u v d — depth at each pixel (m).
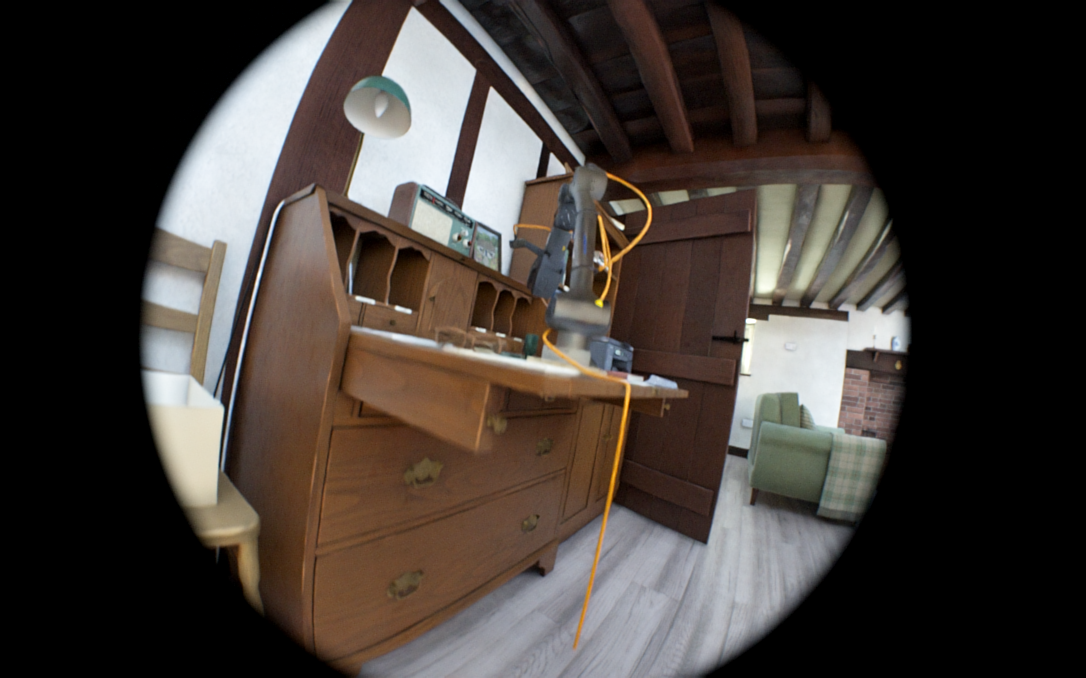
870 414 3.868
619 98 1.576
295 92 0.792
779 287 3.486
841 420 3.524
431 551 0.706
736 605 1.068
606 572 1.241
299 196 0.715
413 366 0.418
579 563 1.282
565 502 1.357
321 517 0.500
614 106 1.639
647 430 1.920
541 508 1.095
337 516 0.522
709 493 1.580
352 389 0.492
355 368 0.496
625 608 1.031
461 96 1.263
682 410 1.792
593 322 0.626
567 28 1.235
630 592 1.126
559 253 1.006
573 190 0.772
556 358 0.599
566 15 1.172
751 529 1.817
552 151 1.815
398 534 0.629
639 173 1.918
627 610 1.021
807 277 3.229
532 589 1.074
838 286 3.222
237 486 0.712
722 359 1.666
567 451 1.205
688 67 1.294
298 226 0.695
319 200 0.652
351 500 0.542
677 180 1.845
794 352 3.950
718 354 1.704
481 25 1.280
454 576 0.775
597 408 1.512
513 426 0.910
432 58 1.126
